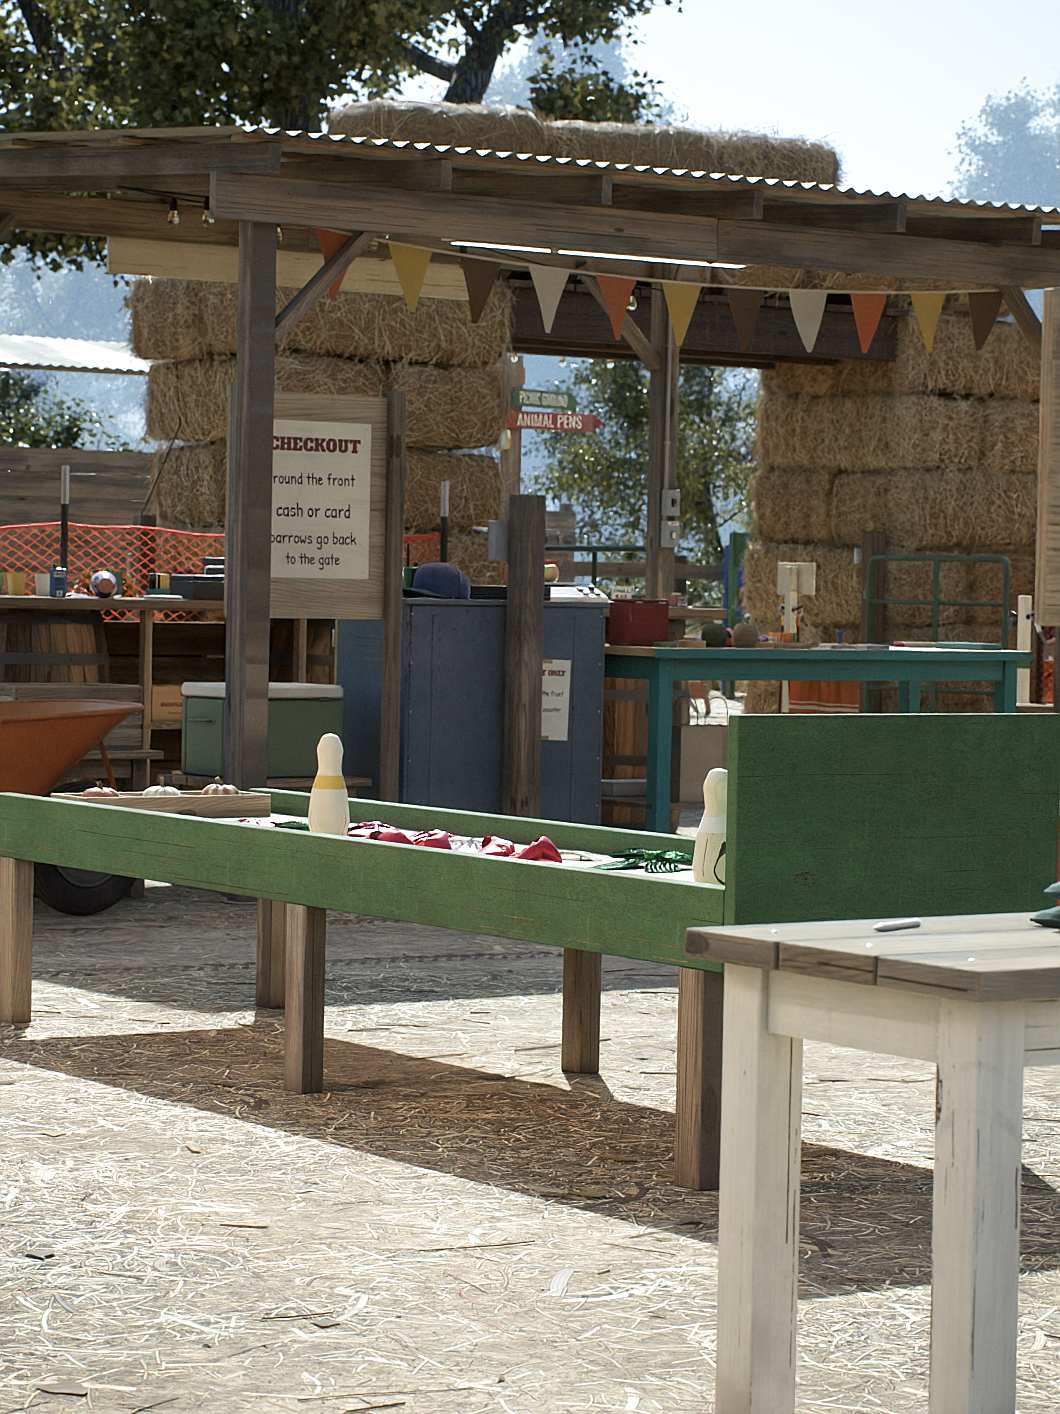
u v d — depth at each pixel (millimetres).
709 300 18634
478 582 17870
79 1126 6709
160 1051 7786
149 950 9872
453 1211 5888
